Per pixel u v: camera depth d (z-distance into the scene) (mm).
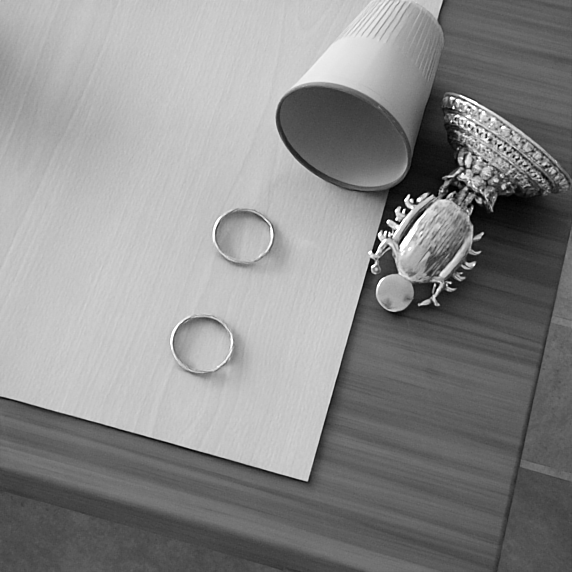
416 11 690
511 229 697
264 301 675
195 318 668
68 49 726
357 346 669
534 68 735
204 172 701
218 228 689
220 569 1387
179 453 644
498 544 634
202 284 677
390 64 662
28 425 647
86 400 651
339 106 714
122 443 645
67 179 696
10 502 1405
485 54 737
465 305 680
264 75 725
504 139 644
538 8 750
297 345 666
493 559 631
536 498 1429
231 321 670
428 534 634
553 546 1410
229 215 692
